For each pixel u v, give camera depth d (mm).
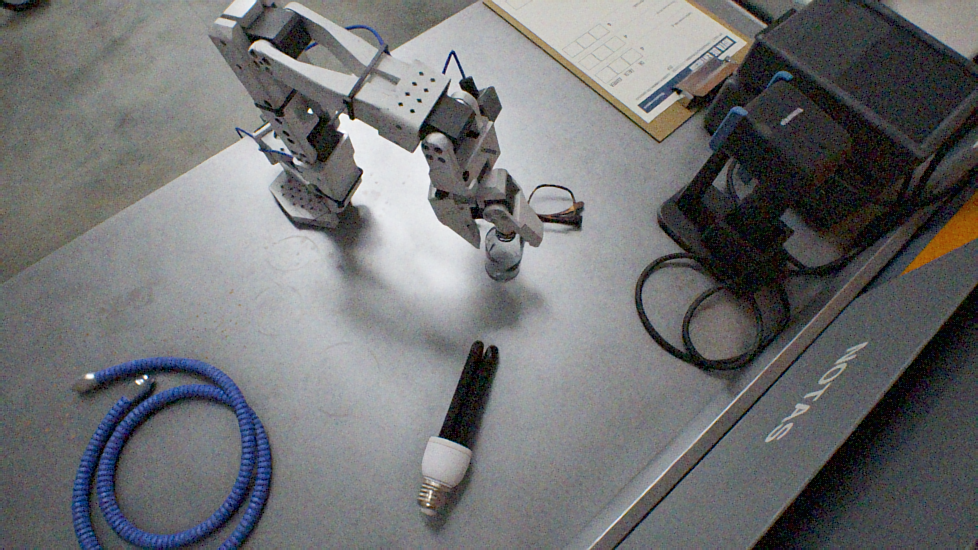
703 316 525
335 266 546
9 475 461
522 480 463
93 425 479
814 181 391
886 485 195
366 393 493
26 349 508
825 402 244
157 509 451
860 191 497
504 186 402
